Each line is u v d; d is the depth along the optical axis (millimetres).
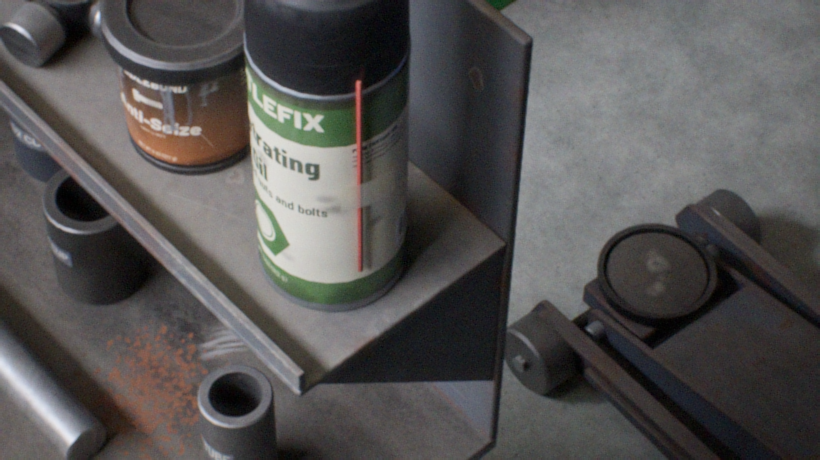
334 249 852
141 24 888
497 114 858
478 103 866
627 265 2082
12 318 1090
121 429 1046
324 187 819
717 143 2318
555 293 2179
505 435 2065
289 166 814
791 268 2206
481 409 1032
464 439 1047
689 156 2305
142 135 924
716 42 2418
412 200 927
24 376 1037
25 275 1109
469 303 929
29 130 951
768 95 2366
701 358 2010
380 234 856
